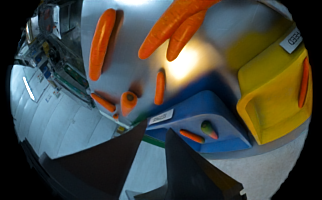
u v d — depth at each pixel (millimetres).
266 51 53
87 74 233
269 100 101
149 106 261
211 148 375
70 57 1592
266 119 142
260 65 60
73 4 477
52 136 1627
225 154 306
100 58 133
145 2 71
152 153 896
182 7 53
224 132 264
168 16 64
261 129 187
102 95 319
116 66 170
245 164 195
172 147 68
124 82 205
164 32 80
